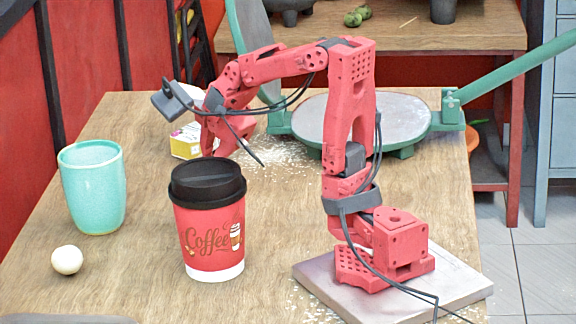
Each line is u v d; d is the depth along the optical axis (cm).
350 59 109.4
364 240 118.8
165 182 144.4
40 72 163.9
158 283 121.7
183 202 116.2
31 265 126.4
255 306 116.5
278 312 115.2
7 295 120.6
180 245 129.1
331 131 113.1
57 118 168.7
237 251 120.6
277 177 144.0
